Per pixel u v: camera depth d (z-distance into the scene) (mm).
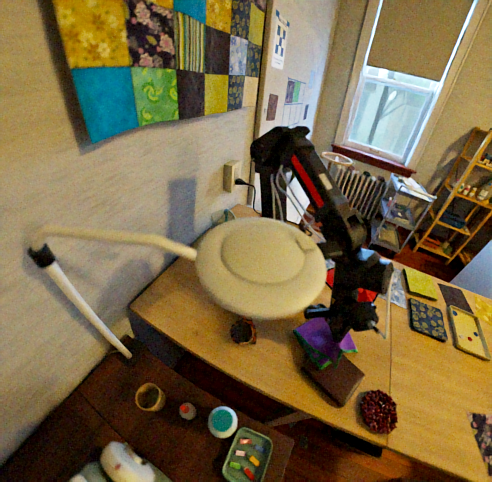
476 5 1025
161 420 397
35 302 295
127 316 549
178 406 427
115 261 455
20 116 203
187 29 334
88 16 195
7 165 209
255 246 283
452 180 1822
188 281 618
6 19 150
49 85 218
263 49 661
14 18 156
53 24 189
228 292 238
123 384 445
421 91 1627
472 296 624
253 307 227
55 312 337
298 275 262
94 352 459
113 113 294
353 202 2406
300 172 388
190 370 1121
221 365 437
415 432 322
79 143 290
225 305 233
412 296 620
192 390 461
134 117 337
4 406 267
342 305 385
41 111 222
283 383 413
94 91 247
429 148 1795
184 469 329
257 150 438
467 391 375
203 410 427
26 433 313
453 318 531
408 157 1991
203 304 562
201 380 1083
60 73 223
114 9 221
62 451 311
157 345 759
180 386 465
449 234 2095
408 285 641
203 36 384
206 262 269
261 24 549
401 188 1612
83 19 192
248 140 872
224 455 357
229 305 231
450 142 1659
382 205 2018
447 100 1492
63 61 219
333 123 2165
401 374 422
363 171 2299
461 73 1326
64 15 175
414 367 433
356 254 365
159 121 396
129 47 269
